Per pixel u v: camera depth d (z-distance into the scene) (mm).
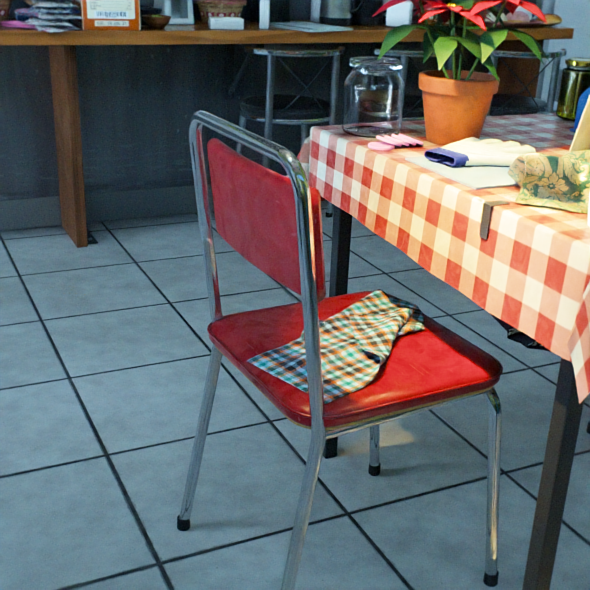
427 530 1753
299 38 3193
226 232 1431
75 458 1943
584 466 1995
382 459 1987
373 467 1913
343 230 1774
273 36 3148
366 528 1751
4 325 2580
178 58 3423
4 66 3163
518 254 1204
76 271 3012
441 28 1633
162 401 2195
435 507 1826
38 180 3362
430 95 1583
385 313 1598
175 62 3423
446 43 1478
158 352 2453
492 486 1517
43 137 3311
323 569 1632
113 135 3423
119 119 3410
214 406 2182
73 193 3157
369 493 1862
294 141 3770
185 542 1689
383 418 1350
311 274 1172
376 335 1480
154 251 3235
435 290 2979
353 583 1600
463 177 1375
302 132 3581
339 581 1603
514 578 1631
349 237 1786
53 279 2935
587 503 1862
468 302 2890
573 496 1884
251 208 1298
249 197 1294
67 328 2577
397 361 1427
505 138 1690
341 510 1803
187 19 3222
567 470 1266
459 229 1320
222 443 2024
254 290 2915
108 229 3453
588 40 5796
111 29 2910
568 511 1832
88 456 1953
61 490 1831
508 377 2394
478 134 1616
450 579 1621
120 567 1616
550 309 1157
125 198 3534
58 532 1703
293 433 2077
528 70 3857
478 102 1567
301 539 1336
